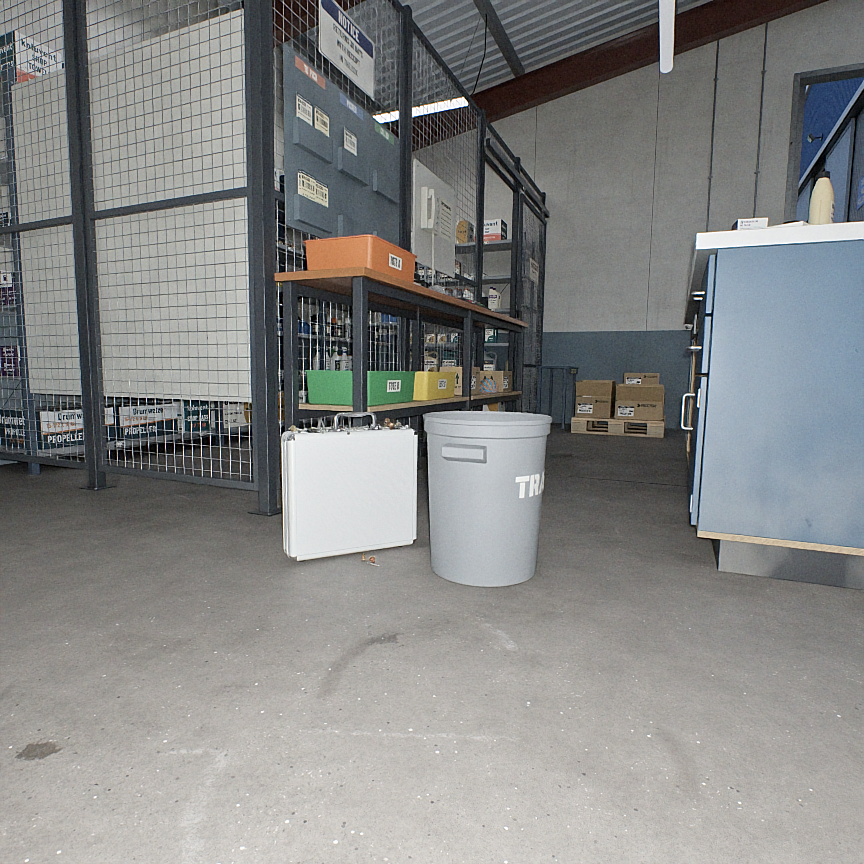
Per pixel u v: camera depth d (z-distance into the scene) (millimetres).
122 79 2285
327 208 2327
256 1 1923
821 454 1415
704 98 5324
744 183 5266
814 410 1411
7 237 2860
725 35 5137
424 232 3243
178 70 2162
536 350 6106
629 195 5684
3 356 2937
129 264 2375
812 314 1392
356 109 2525
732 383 1480
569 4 5076
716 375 1493
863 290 1344
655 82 5478
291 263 5308
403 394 2316
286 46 2066
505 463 1383
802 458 1433
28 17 3095
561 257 6020
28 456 2733
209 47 2054
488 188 6262
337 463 1600
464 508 1413
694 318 2631
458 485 1412
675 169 5490
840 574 1450
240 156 2084
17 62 2668
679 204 5508
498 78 6071
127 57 2262
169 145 2218
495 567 1424
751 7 4999
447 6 4853
